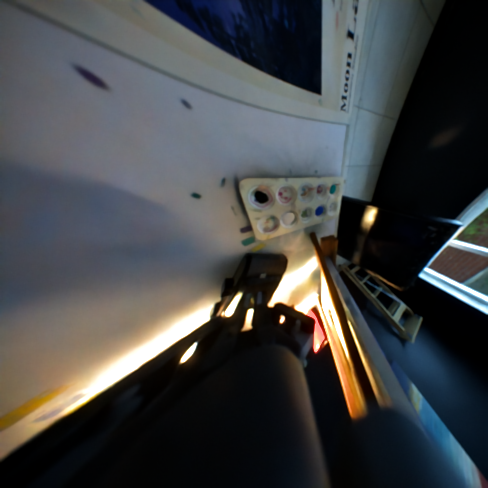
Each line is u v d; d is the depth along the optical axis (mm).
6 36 98
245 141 151
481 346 1540
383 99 1157
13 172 109
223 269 205
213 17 120
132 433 62
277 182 181
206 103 128
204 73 123
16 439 179
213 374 51
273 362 54
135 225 136
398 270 518
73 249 130
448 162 1209
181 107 122
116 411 71
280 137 171
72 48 103
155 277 163
